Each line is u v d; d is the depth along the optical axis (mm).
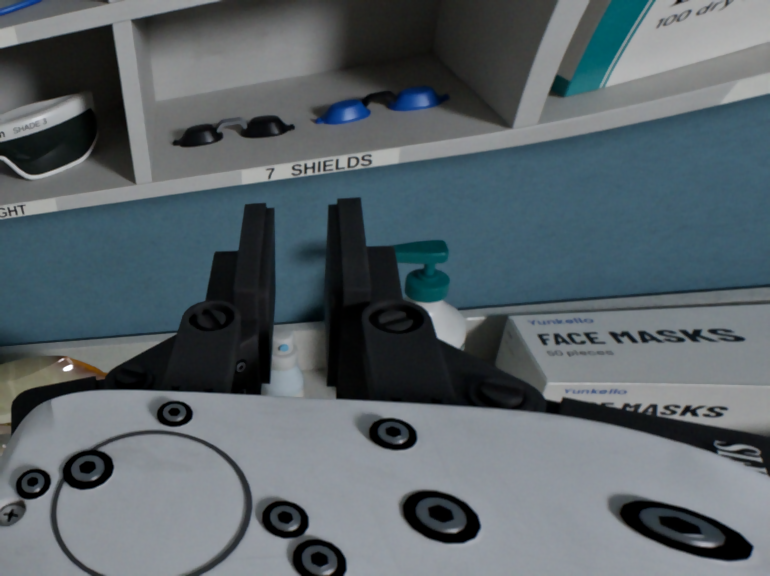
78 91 599
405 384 111
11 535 97
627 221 604
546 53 381
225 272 158
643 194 588
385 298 137
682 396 544
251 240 151
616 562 75
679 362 552
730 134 558
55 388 143
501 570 75
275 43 544
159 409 110
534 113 401
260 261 145
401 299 135
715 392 537
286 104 518
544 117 409
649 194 588
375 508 85
